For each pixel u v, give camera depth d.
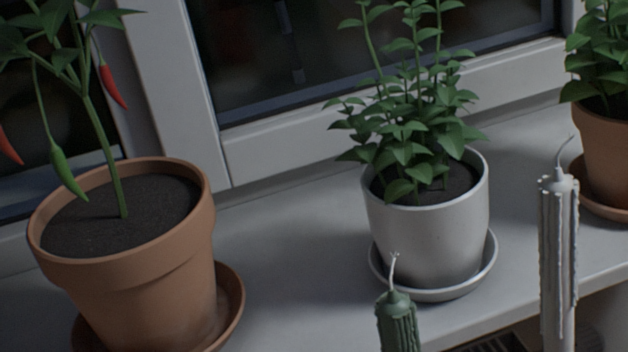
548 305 0.544
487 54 0.966
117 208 0.704
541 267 0.529
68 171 0.575
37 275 0.865
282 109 0.902
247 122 0.893
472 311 0.725
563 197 0.491
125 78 0.814
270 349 0.718
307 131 0.894
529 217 0.835
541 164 0.919
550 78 0.983
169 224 0.670
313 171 0.948
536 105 1.024
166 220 0.676
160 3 0.769
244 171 0.889
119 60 0.803
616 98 0.806
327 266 0.810
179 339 0.703
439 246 0.702
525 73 0.966
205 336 0.731
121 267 0.622
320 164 0.947
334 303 0.760
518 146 0.960
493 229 0.826
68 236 0.676
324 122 0.897
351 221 0.872
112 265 0.619
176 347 0.707
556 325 0.547
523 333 1.084
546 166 0.914
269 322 0.749
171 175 0.743
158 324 0.680
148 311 0.666
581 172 0.874
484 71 0.943
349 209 0.893
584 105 0.803
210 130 0.851
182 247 0.648
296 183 0.947
